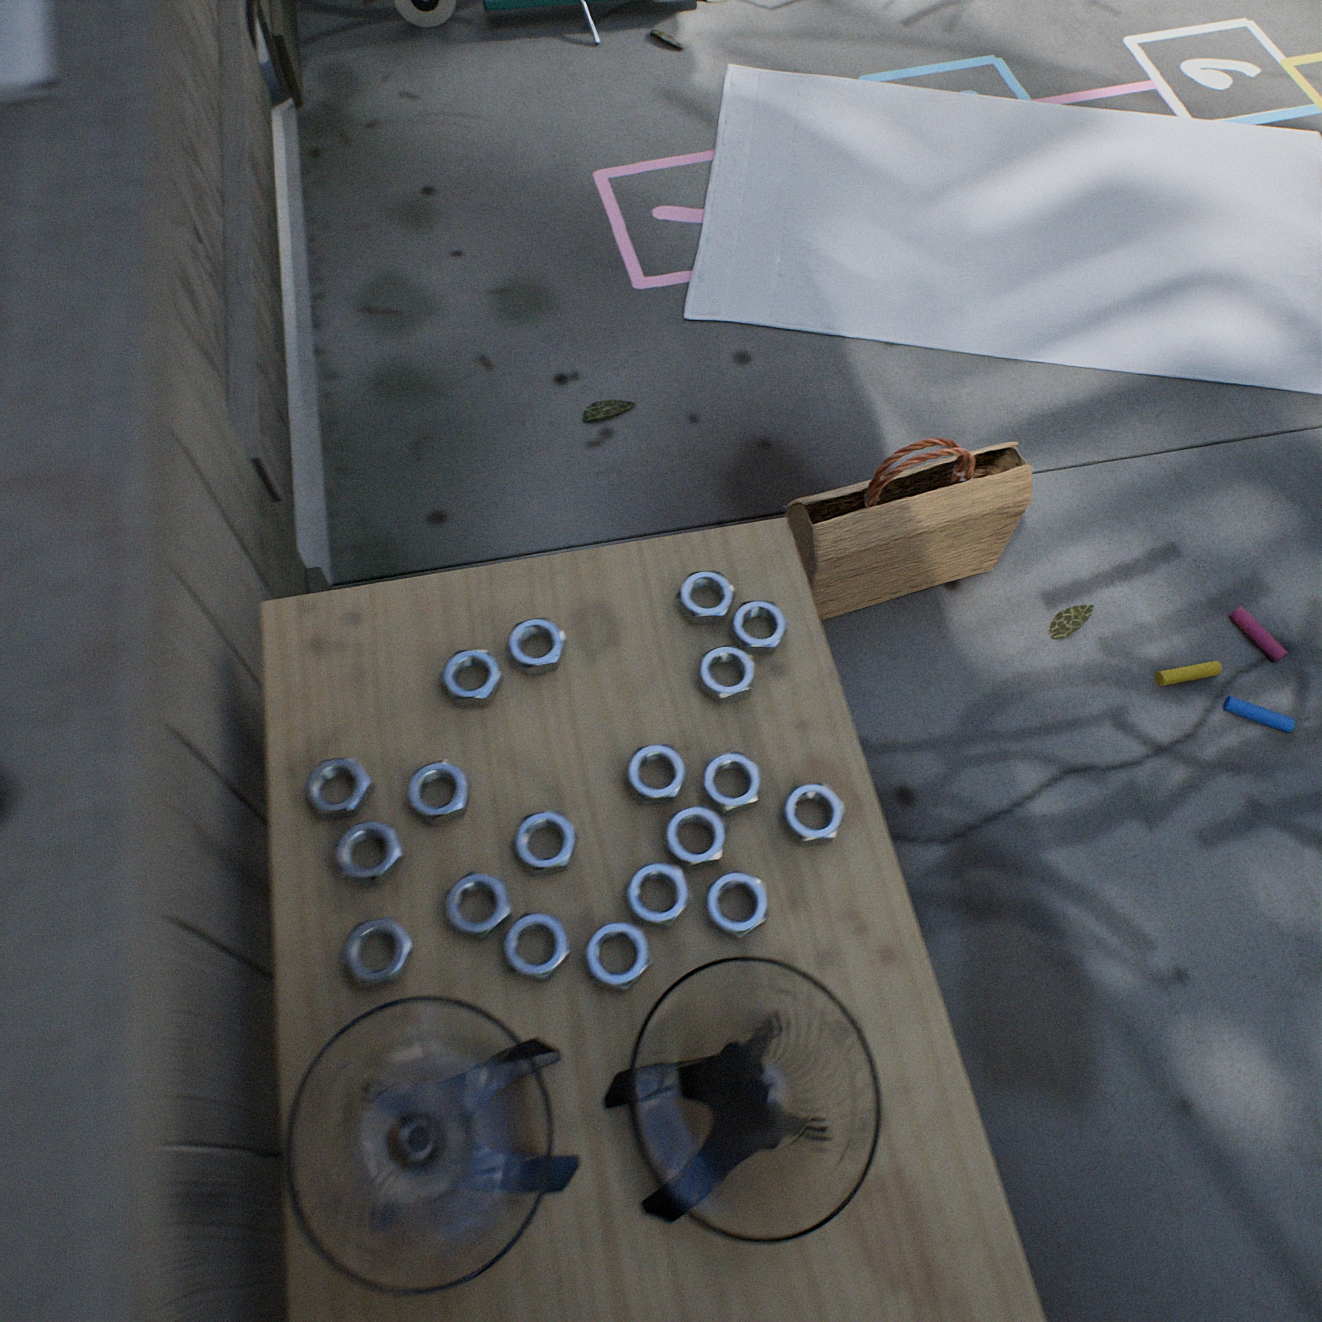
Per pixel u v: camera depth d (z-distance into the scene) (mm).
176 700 801
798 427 1679
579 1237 714
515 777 868
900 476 1360
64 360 247
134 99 292
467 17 2161
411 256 1832
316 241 1843
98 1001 180
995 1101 1217
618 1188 729
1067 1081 1230
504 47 2118
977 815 1381
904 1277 709
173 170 303
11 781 198
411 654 919
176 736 802
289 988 784
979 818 1379
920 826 1372
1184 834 1378
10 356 247
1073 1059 1242
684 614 946
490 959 799
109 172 278
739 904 824
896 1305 701
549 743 883
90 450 235
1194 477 1657
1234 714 1463
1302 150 2039
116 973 183
